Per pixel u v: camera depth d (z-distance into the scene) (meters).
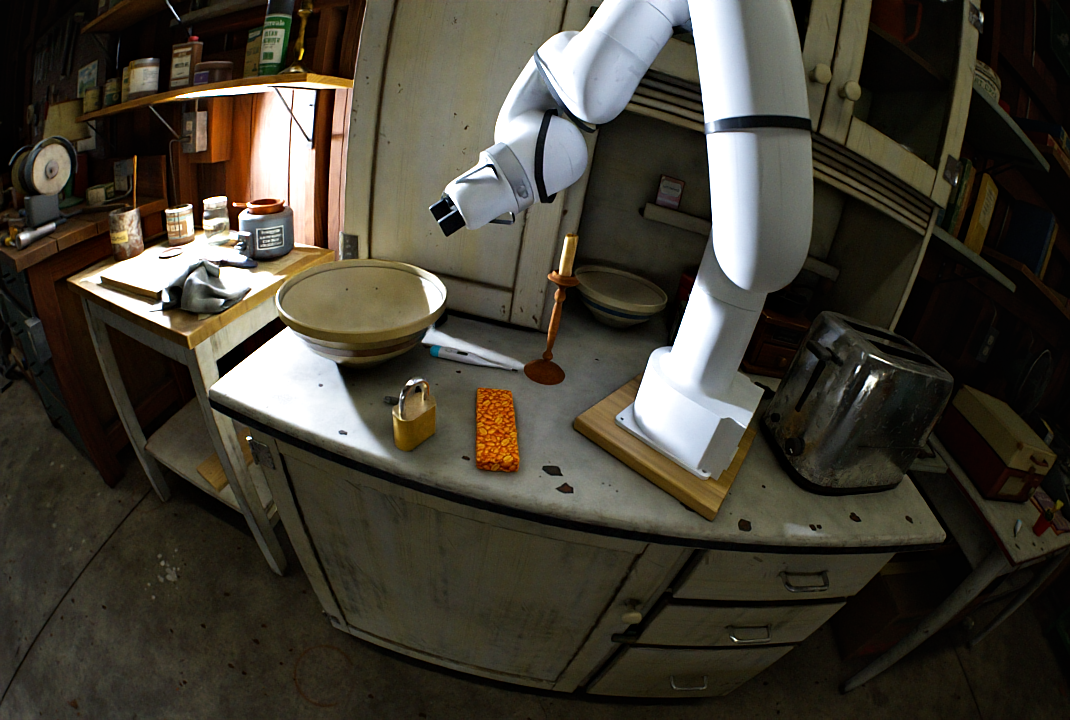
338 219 0.912
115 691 0.316
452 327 0.611
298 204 0.992
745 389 0.433
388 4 0.428
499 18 0.442
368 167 0.541
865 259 0.674
